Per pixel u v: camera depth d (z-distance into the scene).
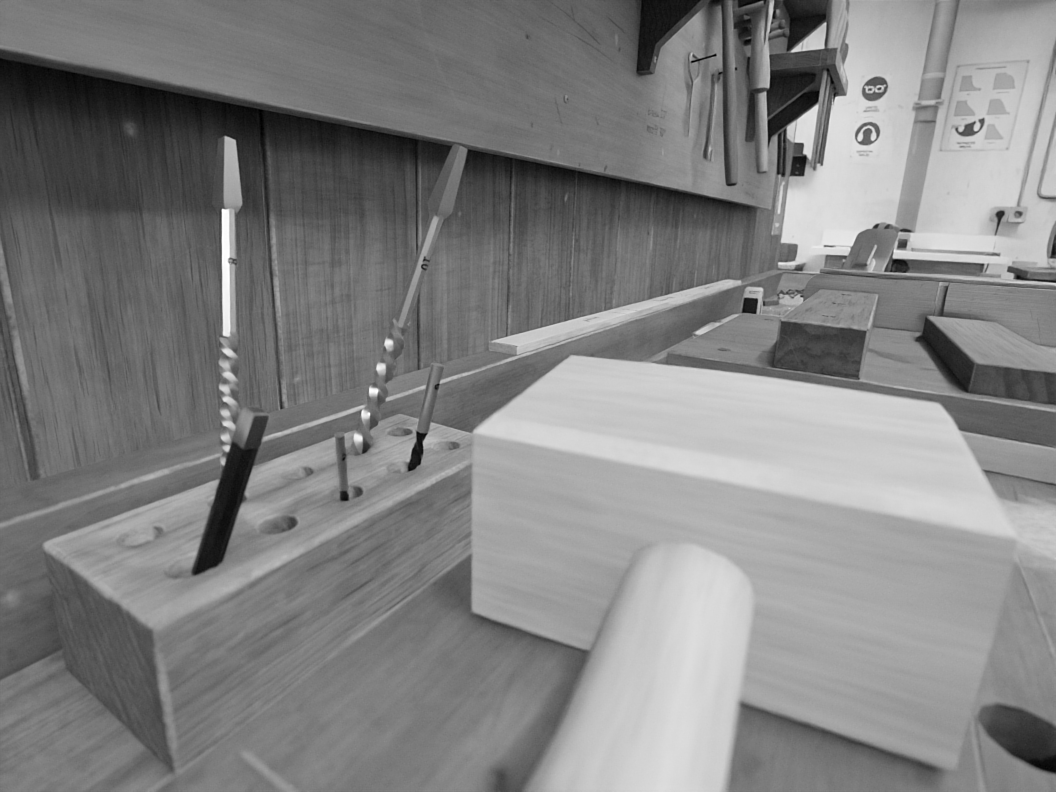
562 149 0.605
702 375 0.200
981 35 2.859
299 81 0.337
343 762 0.121
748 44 1.130
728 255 1.457
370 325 0.469
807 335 0.316
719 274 1.409
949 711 0.117
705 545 0.131
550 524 0.146
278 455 0.302
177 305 0.336
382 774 0.118
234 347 0.251
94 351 0.303
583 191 0.744
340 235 0.429
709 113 1.014
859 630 0.121
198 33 0.285
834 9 1.100
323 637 0.221
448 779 0.118
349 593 0.230
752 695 0.134
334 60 0.354
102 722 0.196
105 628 0.185
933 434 0.149
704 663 0.099
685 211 1.110
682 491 0.130
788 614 0.127
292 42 0.329
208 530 0.189
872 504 0.116
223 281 0.249
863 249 0.753
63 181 0.280
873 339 0.428
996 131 2.899
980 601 0.111
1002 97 2.861
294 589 0.206
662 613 0.109
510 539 0.152
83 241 0.291
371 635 0.158
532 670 0.148
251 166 0.361
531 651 0.154
